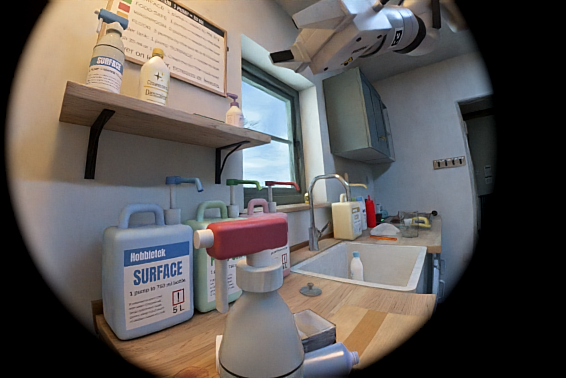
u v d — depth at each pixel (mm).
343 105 1618
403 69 2266
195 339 392
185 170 730
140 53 672
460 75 1907
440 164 1958
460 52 1864
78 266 460
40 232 415
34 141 439
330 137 1656
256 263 186
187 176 732
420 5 316
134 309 381
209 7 950
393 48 304
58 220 451
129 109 440
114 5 624
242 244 176
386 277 1026
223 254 164
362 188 2083
